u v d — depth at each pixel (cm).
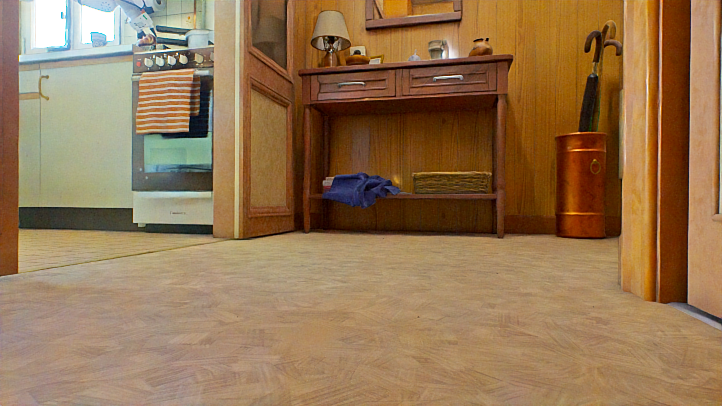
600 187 180.2
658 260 62.8
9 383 33.6
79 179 204.7
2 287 70.7
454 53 217.7
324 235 189.4
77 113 204.8
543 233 207.2
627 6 70.7
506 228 211.4
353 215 231.2
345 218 232.3
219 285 73.7
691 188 57.3
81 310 56.2
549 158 206.8
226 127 168.8
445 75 183.7
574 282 79.0
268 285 74.0
